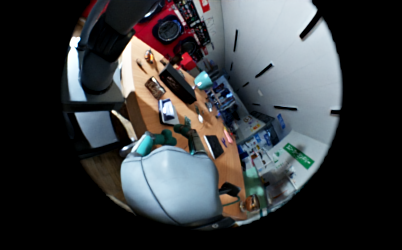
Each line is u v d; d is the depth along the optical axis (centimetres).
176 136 28.6
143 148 5.7
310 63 48.6
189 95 53.7
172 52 231.5
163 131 12.2
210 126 69.9
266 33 110.8
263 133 326.9
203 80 121.9
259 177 76.7
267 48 137.4
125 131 57.4
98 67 10.6
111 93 18.8
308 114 76.0
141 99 24.5
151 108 26.6
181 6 117.1
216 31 245.7
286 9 35.9
